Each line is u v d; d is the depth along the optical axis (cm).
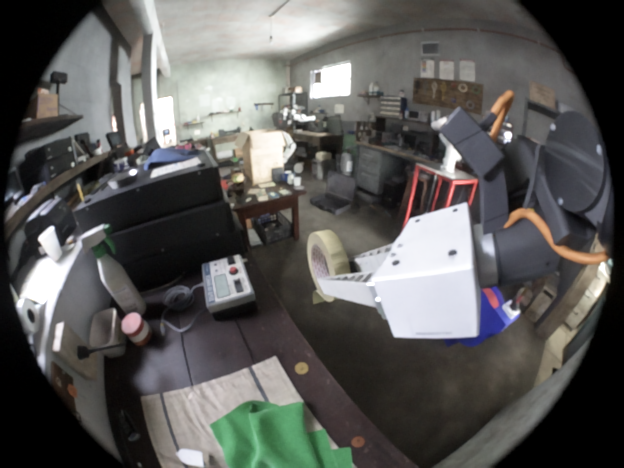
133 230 37.7
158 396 21.8
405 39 195.3
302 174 408.7
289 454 16.8
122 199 34.3
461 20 112.1
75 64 39.0
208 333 37.4
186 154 58.1
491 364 77.2
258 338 37.8
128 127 199.5
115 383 19.7
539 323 80.2
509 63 96.2
